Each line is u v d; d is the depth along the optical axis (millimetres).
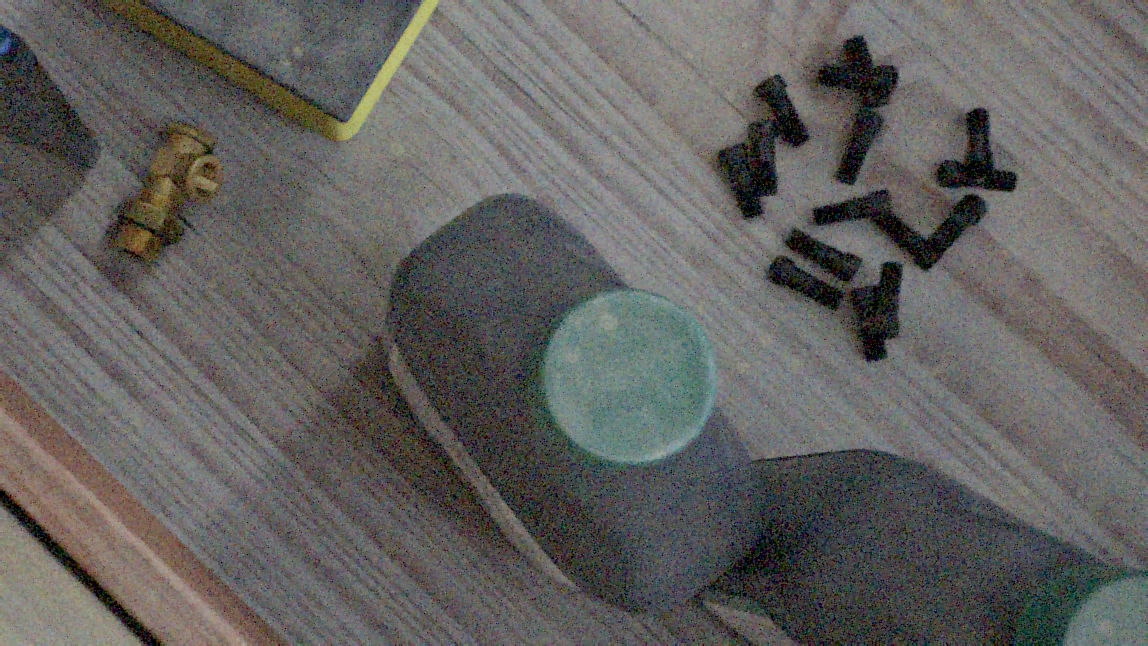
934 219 561
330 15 516
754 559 422
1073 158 564
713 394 327
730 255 560
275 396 553
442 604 545
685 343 328
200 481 549
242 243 559
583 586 415
